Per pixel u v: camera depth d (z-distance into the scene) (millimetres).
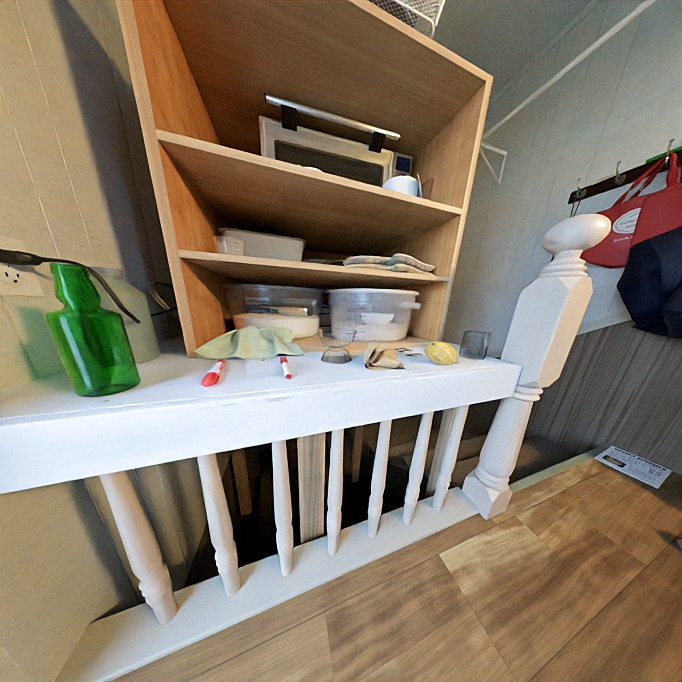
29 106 313
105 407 237
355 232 732
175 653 348
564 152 1053
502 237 1367
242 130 643
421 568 472
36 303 311
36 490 301
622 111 872
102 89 447
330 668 339
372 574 459
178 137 340
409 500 528
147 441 246
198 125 511
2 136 281
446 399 414
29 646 286
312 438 432
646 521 596
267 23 394
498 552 508
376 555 483
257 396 278
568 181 1044
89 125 412
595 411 986
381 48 427
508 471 550
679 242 684
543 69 1121
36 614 295
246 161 380
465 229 1638
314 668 338
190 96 471
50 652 309
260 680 326
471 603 418
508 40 1108
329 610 403
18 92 301
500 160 1358
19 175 297
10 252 269
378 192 474
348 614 398
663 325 753
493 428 564
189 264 428
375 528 508
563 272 411
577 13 977
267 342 499
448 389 406
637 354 861
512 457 539
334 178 435
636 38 830
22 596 281
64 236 356
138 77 308
